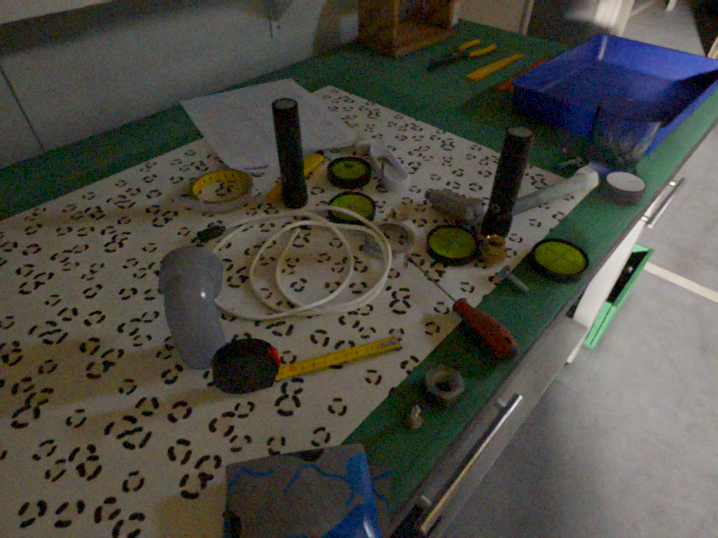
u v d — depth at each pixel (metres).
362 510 0.314
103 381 0.411
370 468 0.357
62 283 0.496
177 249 0.403
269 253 0.533
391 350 0.437
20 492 0.344
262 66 0.931
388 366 0.424
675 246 1.861
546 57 0.990
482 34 1.093
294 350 0.436
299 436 0.375
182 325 0.380
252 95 0.842
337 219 0.563
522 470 1.216
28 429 0.379
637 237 1.088
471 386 0.412
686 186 2.167
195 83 0.843
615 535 1.109
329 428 0.381
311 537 0.292
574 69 0.922
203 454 0.364
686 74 0.881
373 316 0.467
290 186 0.572
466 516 1.134
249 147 0.703
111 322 0.459
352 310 0.470
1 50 0.622
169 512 0.334
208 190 0.622
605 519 1.133
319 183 0.636
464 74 0.922
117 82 0.745
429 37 1.034
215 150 0.694
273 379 0.400
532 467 1.221
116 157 0.687
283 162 0.551
